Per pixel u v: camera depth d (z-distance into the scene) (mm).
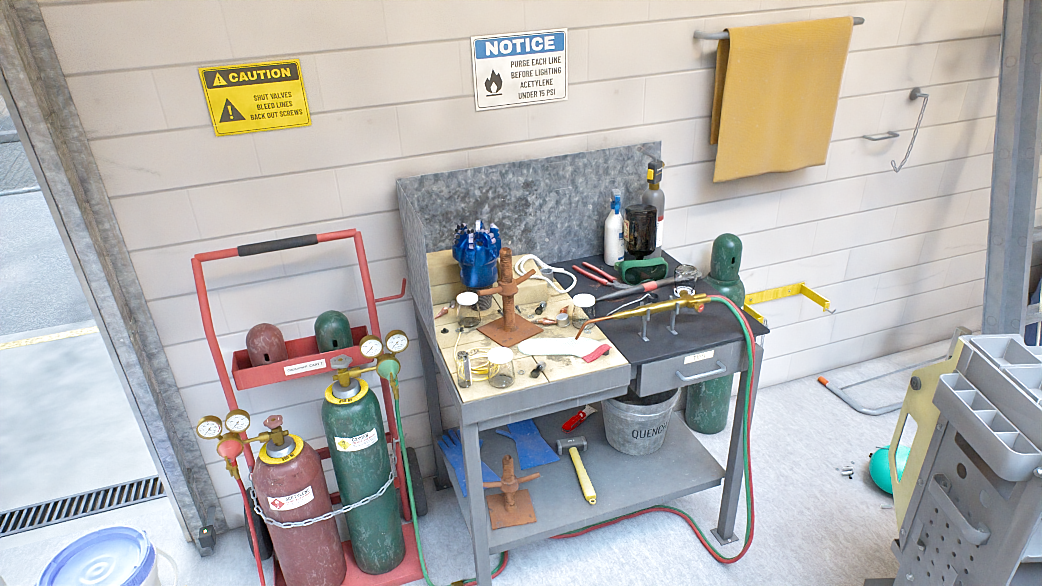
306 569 2019
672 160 2271
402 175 1990
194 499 2187
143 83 1668
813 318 2862
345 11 1740
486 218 2108
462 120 1973
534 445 2326
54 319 3859
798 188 2506
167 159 1764
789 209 2539
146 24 1614
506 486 1995
